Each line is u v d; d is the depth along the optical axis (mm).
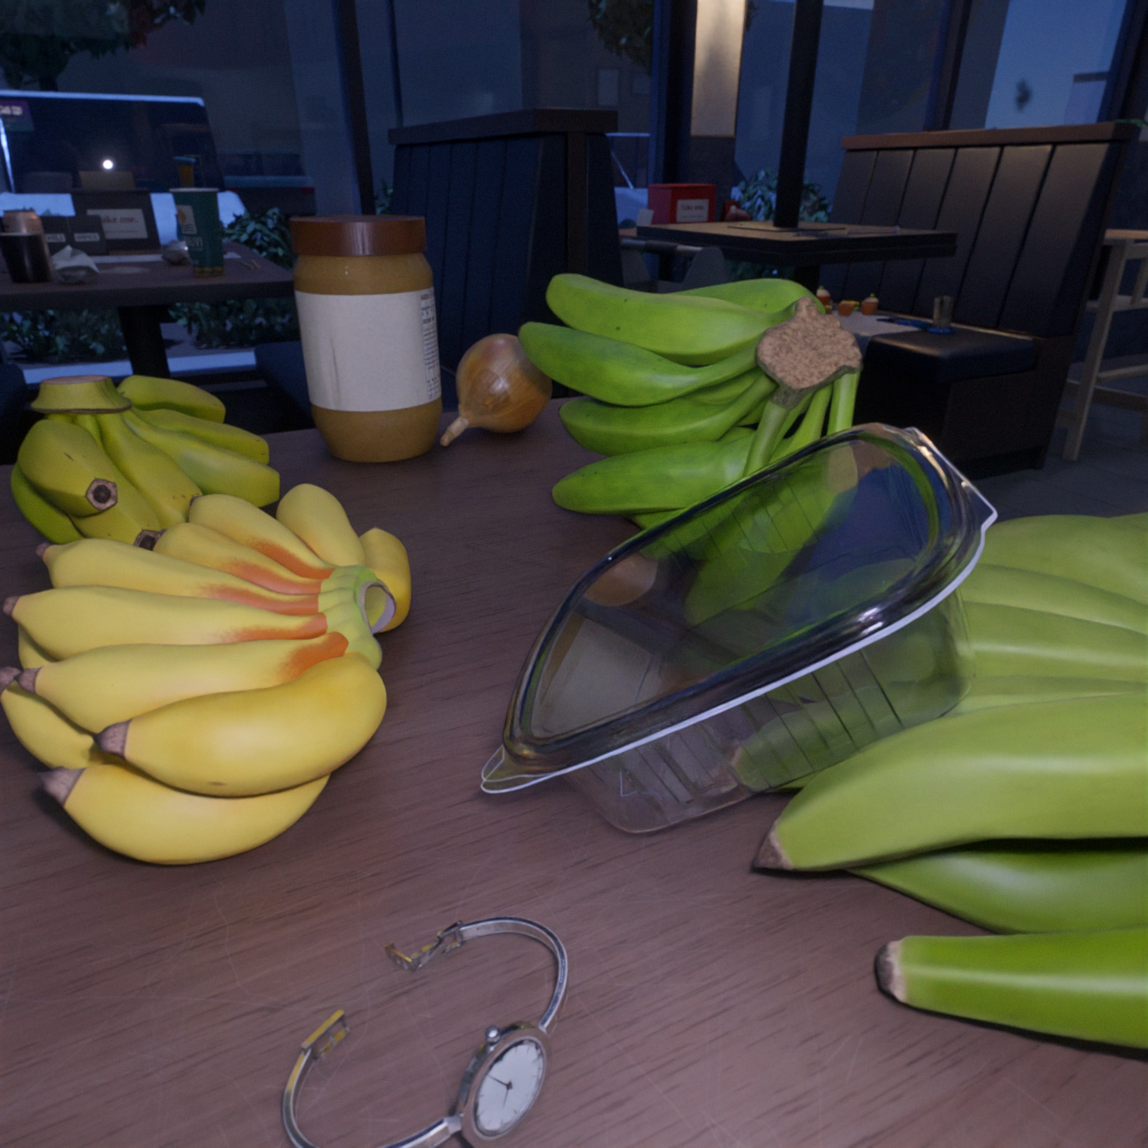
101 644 265
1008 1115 192
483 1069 177
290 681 253
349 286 557
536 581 441
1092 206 2560
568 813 282
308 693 244
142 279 1668
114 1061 204
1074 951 193
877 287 3281
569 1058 204
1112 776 186
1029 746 195
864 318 3082
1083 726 194
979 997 198
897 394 2798
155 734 225
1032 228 2715
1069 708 200
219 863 262
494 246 2003
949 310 2803
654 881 255
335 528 359
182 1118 192
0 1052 207
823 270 3521
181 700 236
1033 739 196
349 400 592
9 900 249
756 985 222
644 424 453
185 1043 208
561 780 297
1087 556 298
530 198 1815
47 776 240
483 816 280
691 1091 197
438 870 259
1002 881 226
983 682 242
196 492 469
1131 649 248
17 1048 207
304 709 239
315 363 591
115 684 239
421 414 614
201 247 1693
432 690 349
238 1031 211
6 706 265
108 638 265
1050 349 2738
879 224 3250
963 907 230
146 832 239
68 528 450
